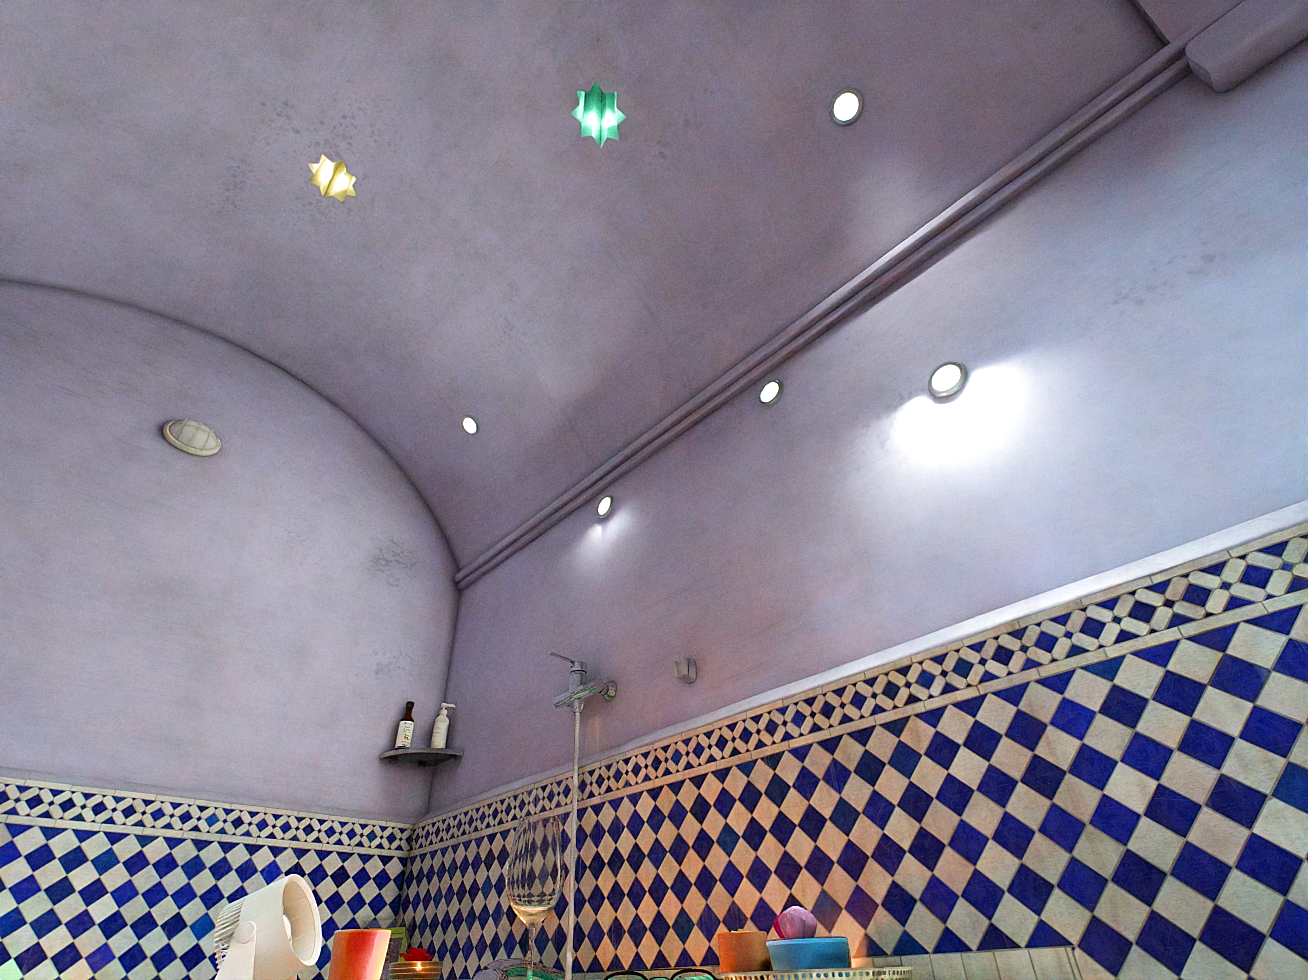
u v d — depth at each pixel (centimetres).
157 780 194.9
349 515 278.5
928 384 151.0
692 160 197.9
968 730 111.8
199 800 197.6
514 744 219.1
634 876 152.3
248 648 228.2
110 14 172.3
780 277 195.5
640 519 216.4
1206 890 83.1
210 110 200.4
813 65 175.4
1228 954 79.5
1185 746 90.3
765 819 133.3
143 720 199.1
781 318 196.9
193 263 244.7
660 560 200.1
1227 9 129.0
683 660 169.5
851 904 114.2
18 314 226.7
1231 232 116.5
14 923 161.6
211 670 217.5
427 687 267.1
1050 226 144.6
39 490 207.7
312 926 158.9
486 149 213.0
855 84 172.8
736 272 202.9
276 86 198.2
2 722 178.1
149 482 230.8
